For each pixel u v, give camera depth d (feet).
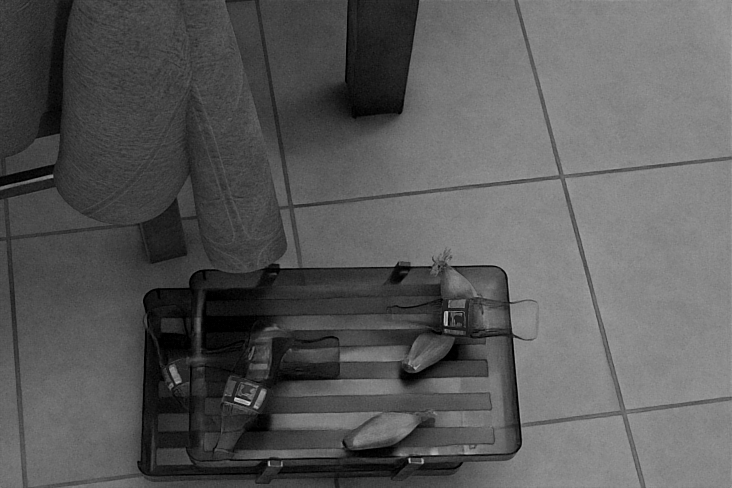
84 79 4.376
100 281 6.272
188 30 4.340
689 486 5.975
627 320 6.300
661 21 7.022
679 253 6.458
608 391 6.148
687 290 6.378
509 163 6.628
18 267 6.284
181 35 4.318
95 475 5.884
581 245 6.455
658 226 6.515
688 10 7.059
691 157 6.685
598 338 6.256
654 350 6.242
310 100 6.732
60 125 5.263
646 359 6.221
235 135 4.795
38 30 4.460
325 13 6.956
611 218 6.523
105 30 4.157
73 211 6.418
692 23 7.025
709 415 6.119
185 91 4.519
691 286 6.388
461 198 6.535
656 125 6.755
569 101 6.793
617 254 6.442
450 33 6.936
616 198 6.570
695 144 6.718
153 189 4.970
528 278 6.370
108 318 6.196
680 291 6.374
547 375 6.168
